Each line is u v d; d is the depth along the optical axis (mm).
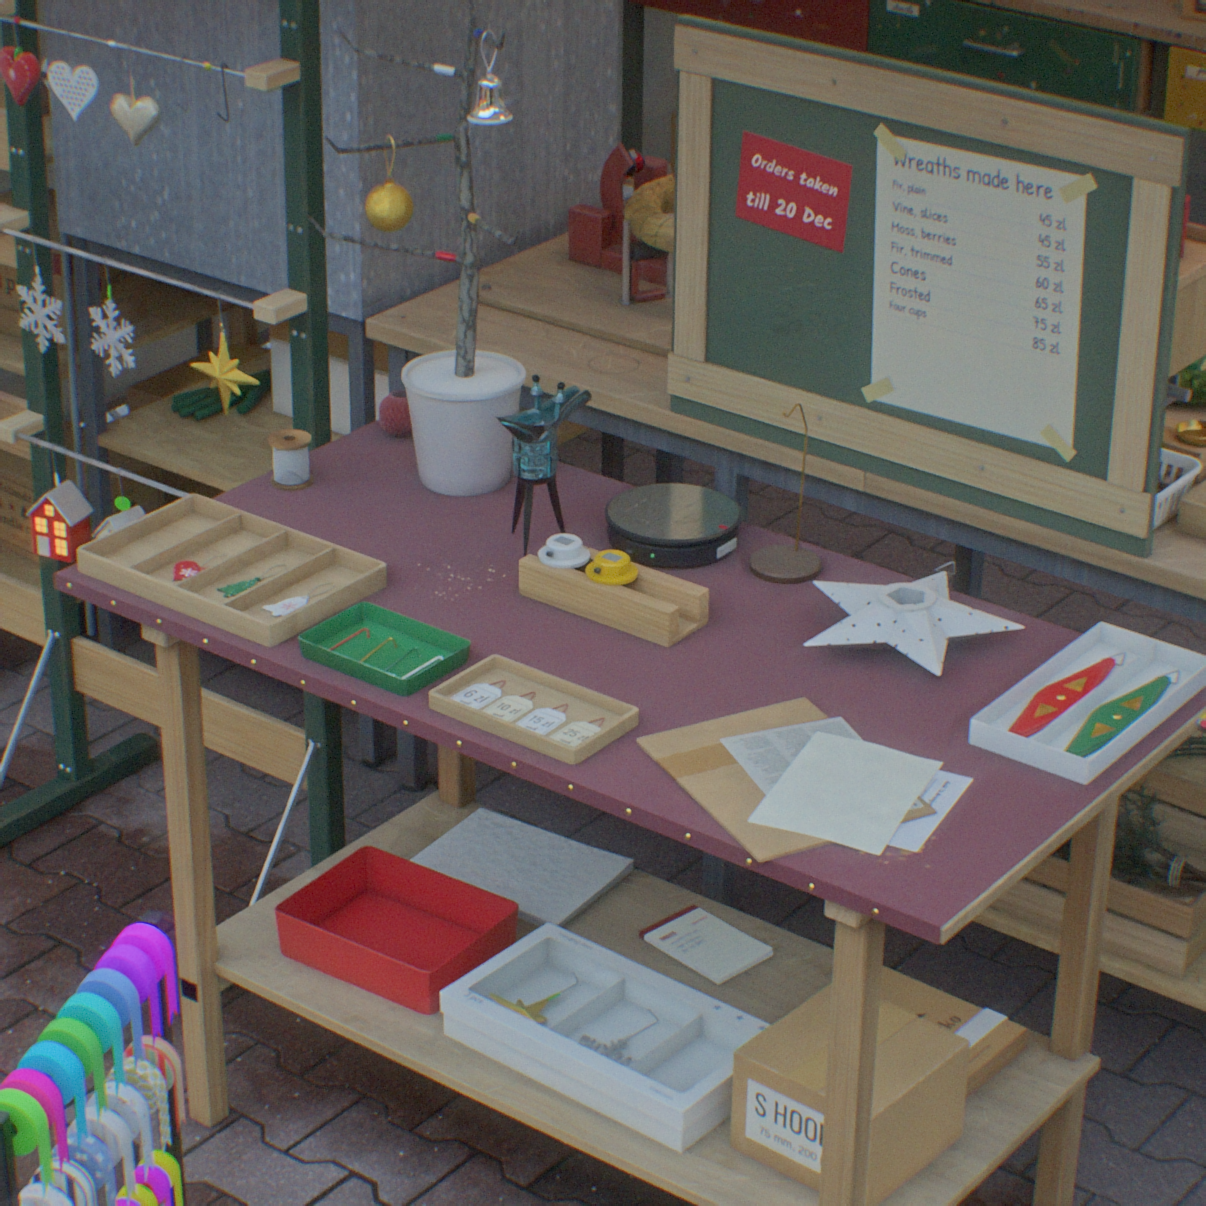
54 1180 3104
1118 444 3623
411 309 4400
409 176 4397
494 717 3250
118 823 4619
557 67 4612
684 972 3819
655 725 3279
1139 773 3219
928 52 5916
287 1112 3956
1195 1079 4042
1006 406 3714
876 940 3080
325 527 3723
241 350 5584
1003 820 3104
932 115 3615
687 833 3089
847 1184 3207
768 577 3597
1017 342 3668
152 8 4442
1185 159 3437
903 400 3810
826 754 3213
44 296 4170
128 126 3917
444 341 4287
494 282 4463
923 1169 3452
